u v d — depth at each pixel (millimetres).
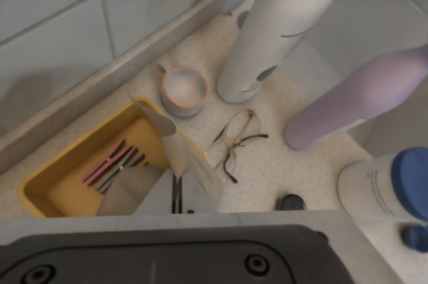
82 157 307
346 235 86
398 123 840
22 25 194
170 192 138
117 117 302
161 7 322
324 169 424
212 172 314
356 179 383
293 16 233
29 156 308
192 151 266
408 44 787
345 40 897
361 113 279
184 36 410
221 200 360
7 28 186
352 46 896
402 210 323
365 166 380
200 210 127
